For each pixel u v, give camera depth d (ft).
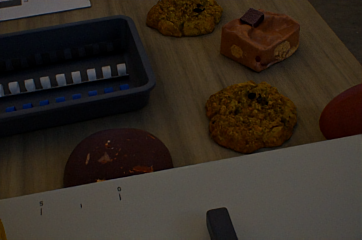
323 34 1.807
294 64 1.679
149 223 0.970
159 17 1.859
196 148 1.405
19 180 1.341
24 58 1.736
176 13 1.865
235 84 1.559
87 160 1.254
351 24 7.382
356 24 7.377
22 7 2.021
